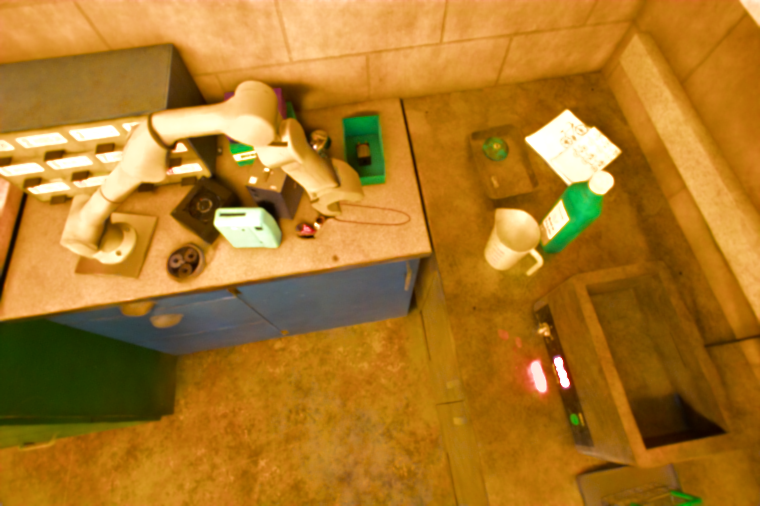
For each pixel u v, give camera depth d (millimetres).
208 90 969
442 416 1345
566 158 990
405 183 981
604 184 683
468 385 787
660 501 701
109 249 868
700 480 718
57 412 1003
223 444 1516
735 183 770
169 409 1530
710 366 608
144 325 1138
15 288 876
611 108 1074
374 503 1435
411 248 909
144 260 902
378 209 952
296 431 1533
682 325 634
